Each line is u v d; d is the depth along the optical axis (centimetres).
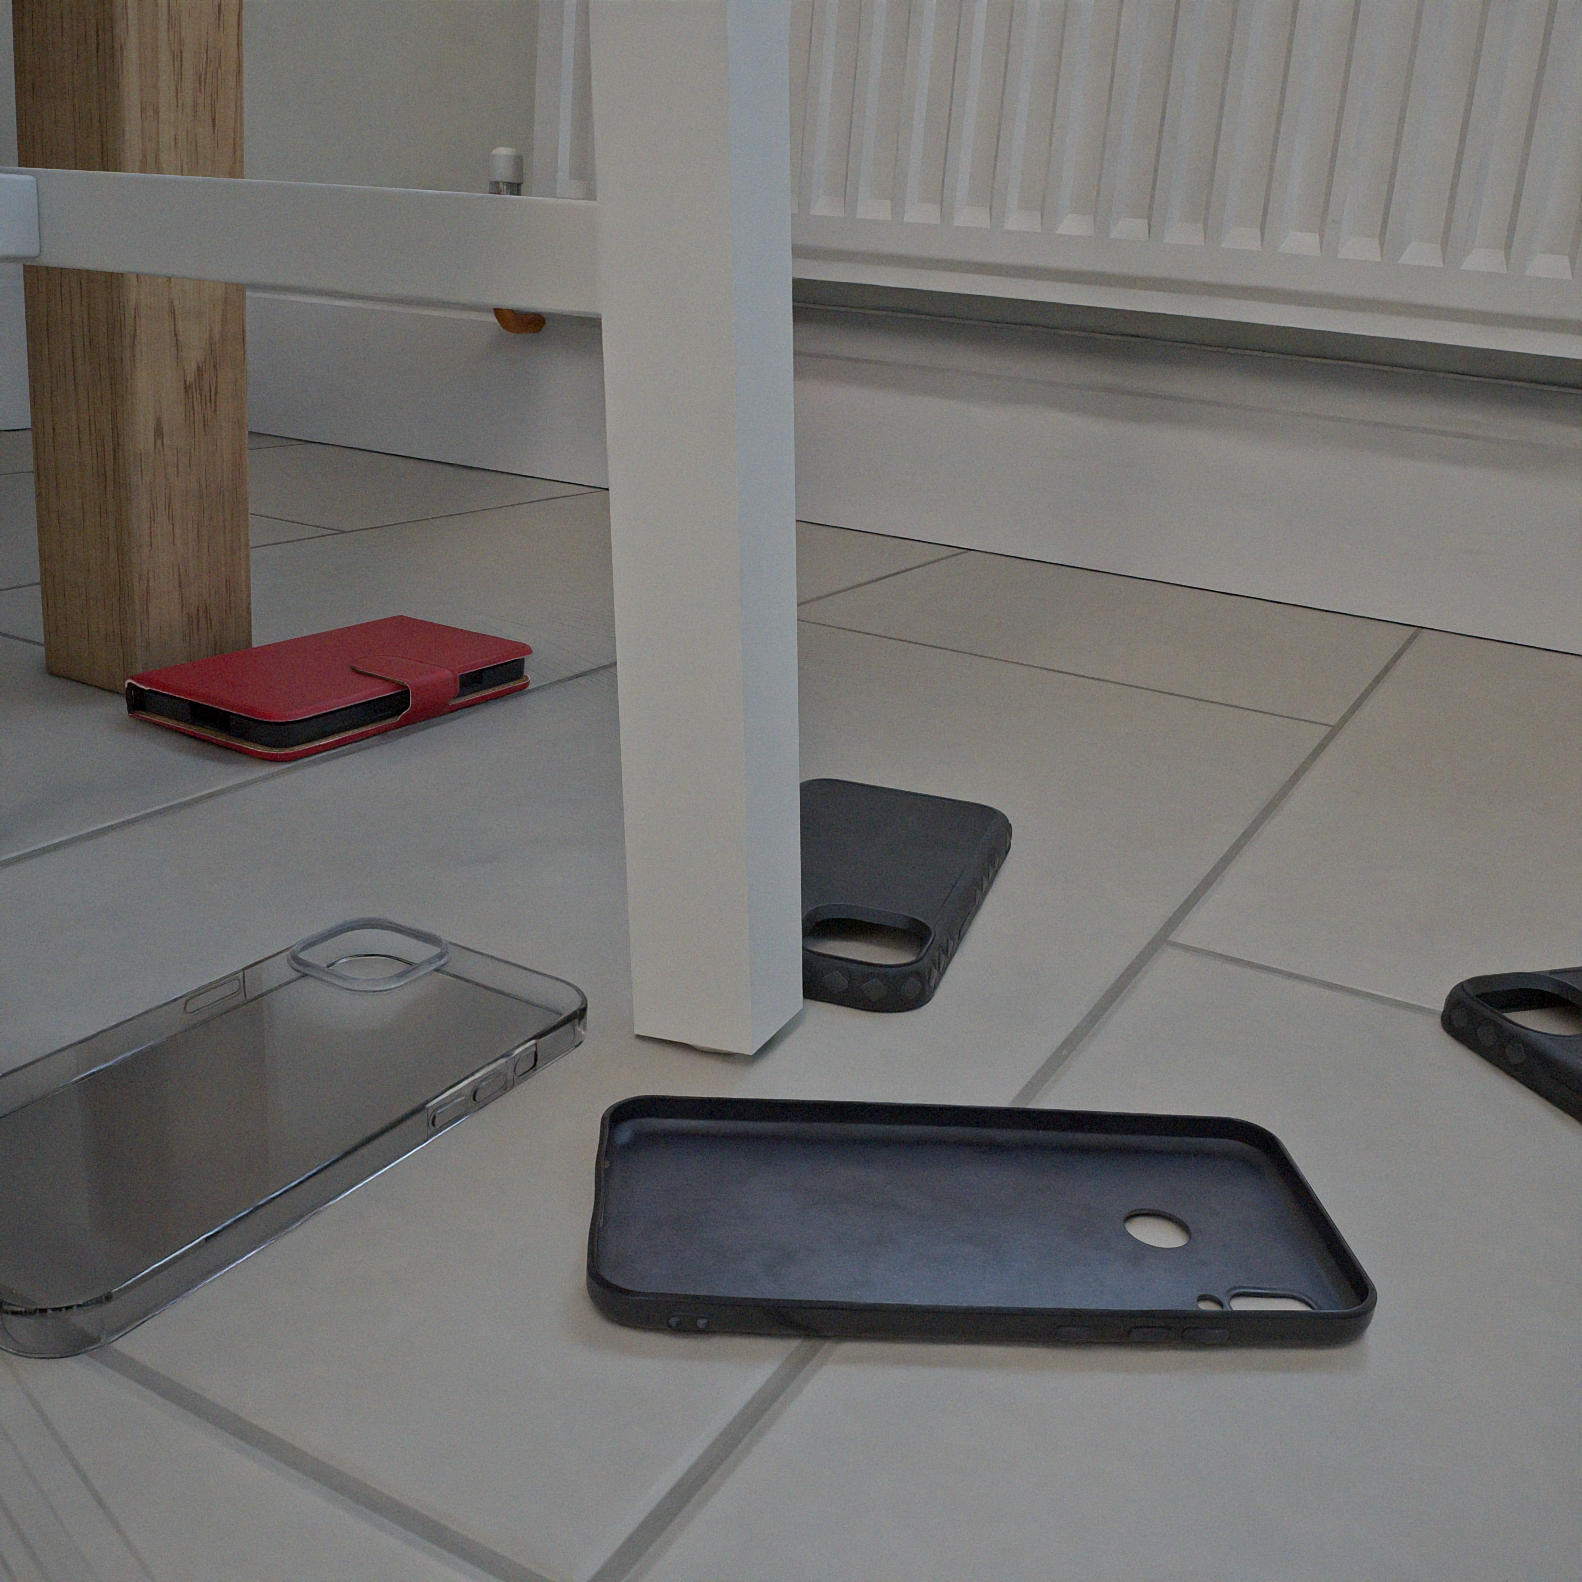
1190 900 51.7
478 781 57.2
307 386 134.9
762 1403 27.6
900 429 110.8
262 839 50.3
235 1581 22.9
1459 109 84.6
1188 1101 39.1
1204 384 100.5
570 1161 34.4
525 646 68.5
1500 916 52.6
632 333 34.7
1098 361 103.4
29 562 84.8
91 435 60.6
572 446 123.8
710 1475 25.9
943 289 100.7
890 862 49.5
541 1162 34.3
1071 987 44.8
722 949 37.9
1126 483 104.3
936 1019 42.2
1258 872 54.7
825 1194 33.4
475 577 89.6
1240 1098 39.4
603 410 121.7
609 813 55.1
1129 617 93.6
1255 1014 44.0
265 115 131.9
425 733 61.9
